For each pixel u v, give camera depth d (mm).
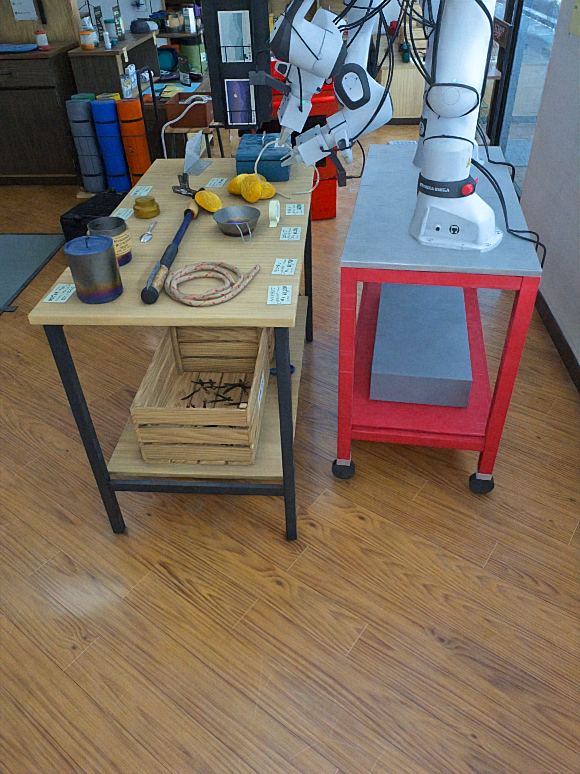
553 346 2322
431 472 1806
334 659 1352
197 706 1279
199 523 1677
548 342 2345
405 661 1344
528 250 1362
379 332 1851
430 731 1225
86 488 1797
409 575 1522
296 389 1806
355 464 1843
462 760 1181
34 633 1425
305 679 1318
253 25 1945
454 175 1328
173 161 2004
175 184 1818
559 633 1386
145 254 1424
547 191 2463
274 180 1806
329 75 1413
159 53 4698
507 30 2794
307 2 1296
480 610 1438
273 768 1180
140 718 1263
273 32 1362
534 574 1513
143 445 1536
